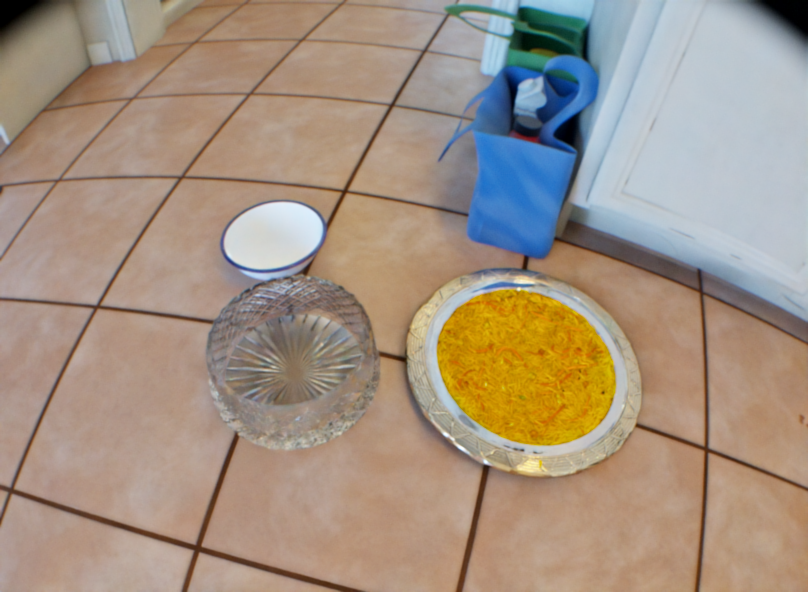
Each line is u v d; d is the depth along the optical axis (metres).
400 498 0.720
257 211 0.784
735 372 0.811
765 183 0.563
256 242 0.816
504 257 0.838
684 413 0.780
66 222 0.839
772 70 0.388
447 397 0.733
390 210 0.856
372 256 0.824
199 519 0.700
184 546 0.692
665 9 0.374
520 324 0.772
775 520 0.743
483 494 0.730
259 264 0.811
